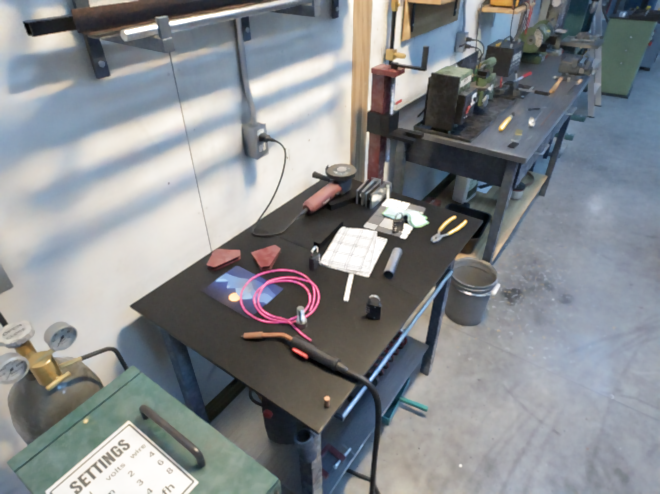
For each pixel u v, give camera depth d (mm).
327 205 1640
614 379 2039
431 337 1912
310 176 1835
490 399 1958
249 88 1347
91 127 1016
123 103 1059
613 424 1857
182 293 1272
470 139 2019
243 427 1635
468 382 2031
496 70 2902
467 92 1997
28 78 879
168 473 757
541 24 3183
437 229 1529
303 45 1519
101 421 838
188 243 1394
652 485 1655
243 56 1291
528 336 2254
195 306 1228
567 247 2869
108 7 866
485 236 2669
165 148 1201
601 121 4676
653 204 3298
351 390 1004
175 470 761
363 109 2005
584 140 4272
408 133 1857
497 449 1772
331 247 1421
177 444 800
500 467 1713
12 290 996
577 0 3709
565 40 3546
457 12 2440
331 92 1752
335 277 1325
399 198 1703
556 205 3295
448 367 2100
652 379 2038
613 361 2123
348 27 1697
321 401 981
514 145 1989
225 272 1347
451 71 2008
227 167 1420
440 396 1972
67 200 1028
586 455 1749
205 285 1299
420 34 2165
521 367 2098
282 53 1448
